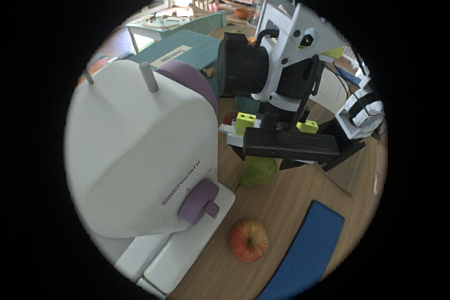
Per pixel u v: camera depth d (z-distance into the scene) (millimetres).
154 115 72
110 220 54
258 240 229
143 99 77
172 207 96
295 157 181
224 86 152
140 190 61
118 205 55
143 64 66
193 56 340
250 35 603
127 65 96
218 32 568
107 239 65
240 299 226
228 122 376
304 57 123
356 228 294
